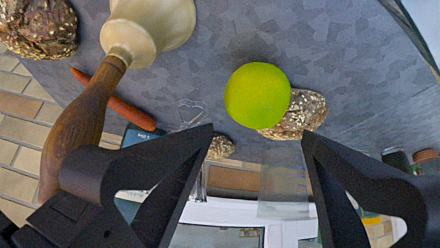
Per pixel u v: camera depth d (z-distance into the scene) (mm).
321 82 179
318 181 68
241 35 139
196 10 119
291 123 207
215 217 458
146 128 280
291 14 114
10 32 83
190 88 216
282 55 154
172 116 288
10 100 315
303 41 135
